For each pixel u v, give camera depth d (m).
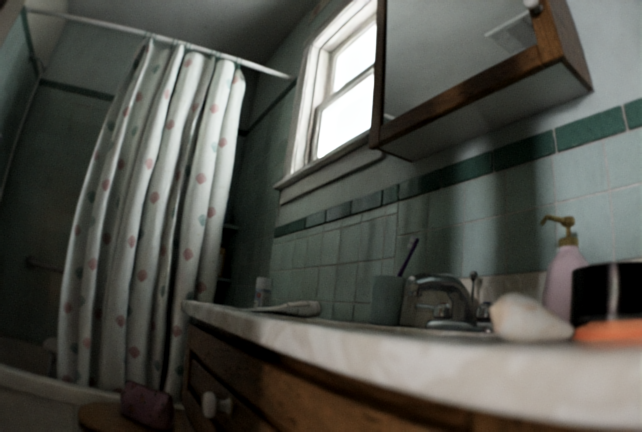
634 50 0.455
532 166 0.644
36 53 1.664
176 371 1.485
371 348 0.189
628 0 0.454
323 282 1.241
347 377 0.251
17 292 1.684
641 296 0.259
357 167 1.190
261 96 2.474
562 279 0.456
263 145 2.140
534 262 0.604
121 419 0.914
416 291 0.577
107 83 2.140
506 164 0.696
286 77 1.926
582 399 0.089
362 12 1.541
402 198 0.971
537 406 0.103
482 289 0.680
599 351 0.093
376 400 0.219
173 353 1.489
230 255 2.274
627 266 0.270
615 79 0.496
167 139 1.578
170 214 1.580
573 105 0.579
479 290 0.686
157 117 1.535
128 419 0.933
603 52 0.518
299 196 1.544
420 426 0.160
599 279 0.288
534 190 0.632
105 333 1.348
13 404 1.042
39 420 1.090
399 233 0.960
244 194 2.268
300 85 1.811
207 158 1.646
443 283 0.600
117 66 2.183
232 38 2.338
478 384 0.127
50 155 1.900
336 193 1.304
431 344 0.159
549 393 0.100
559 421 0.096
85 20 1.430
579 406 0.089
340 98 1.599
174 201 1.582
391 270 0.957
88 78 2.075
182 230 1.601
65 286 1.308
